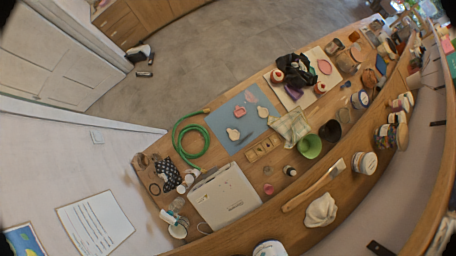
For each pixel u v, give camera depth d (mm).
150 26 1552
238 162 740
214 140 750
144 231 519
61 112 375
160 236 585
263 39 1736
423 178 133
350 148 313
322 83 685
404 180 202
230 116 756
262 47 1726
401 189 194
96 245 257
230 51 1726
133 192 634
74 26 611
